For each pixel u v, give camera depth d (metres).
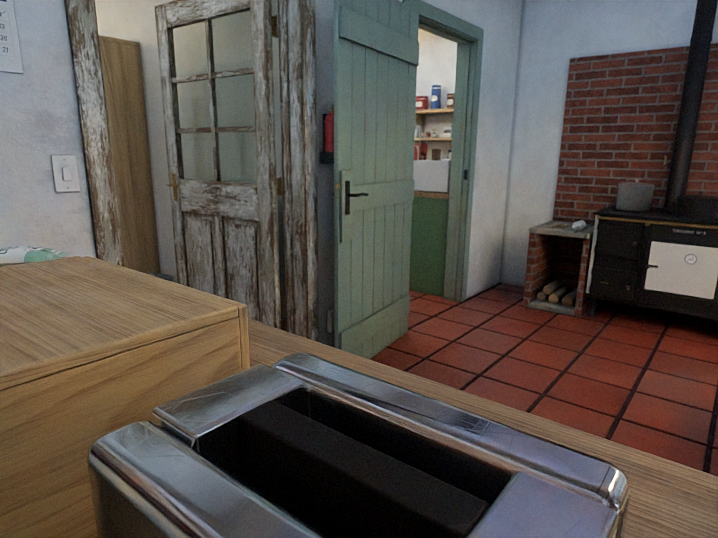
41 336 0.386
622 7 3.721
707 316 3.251
